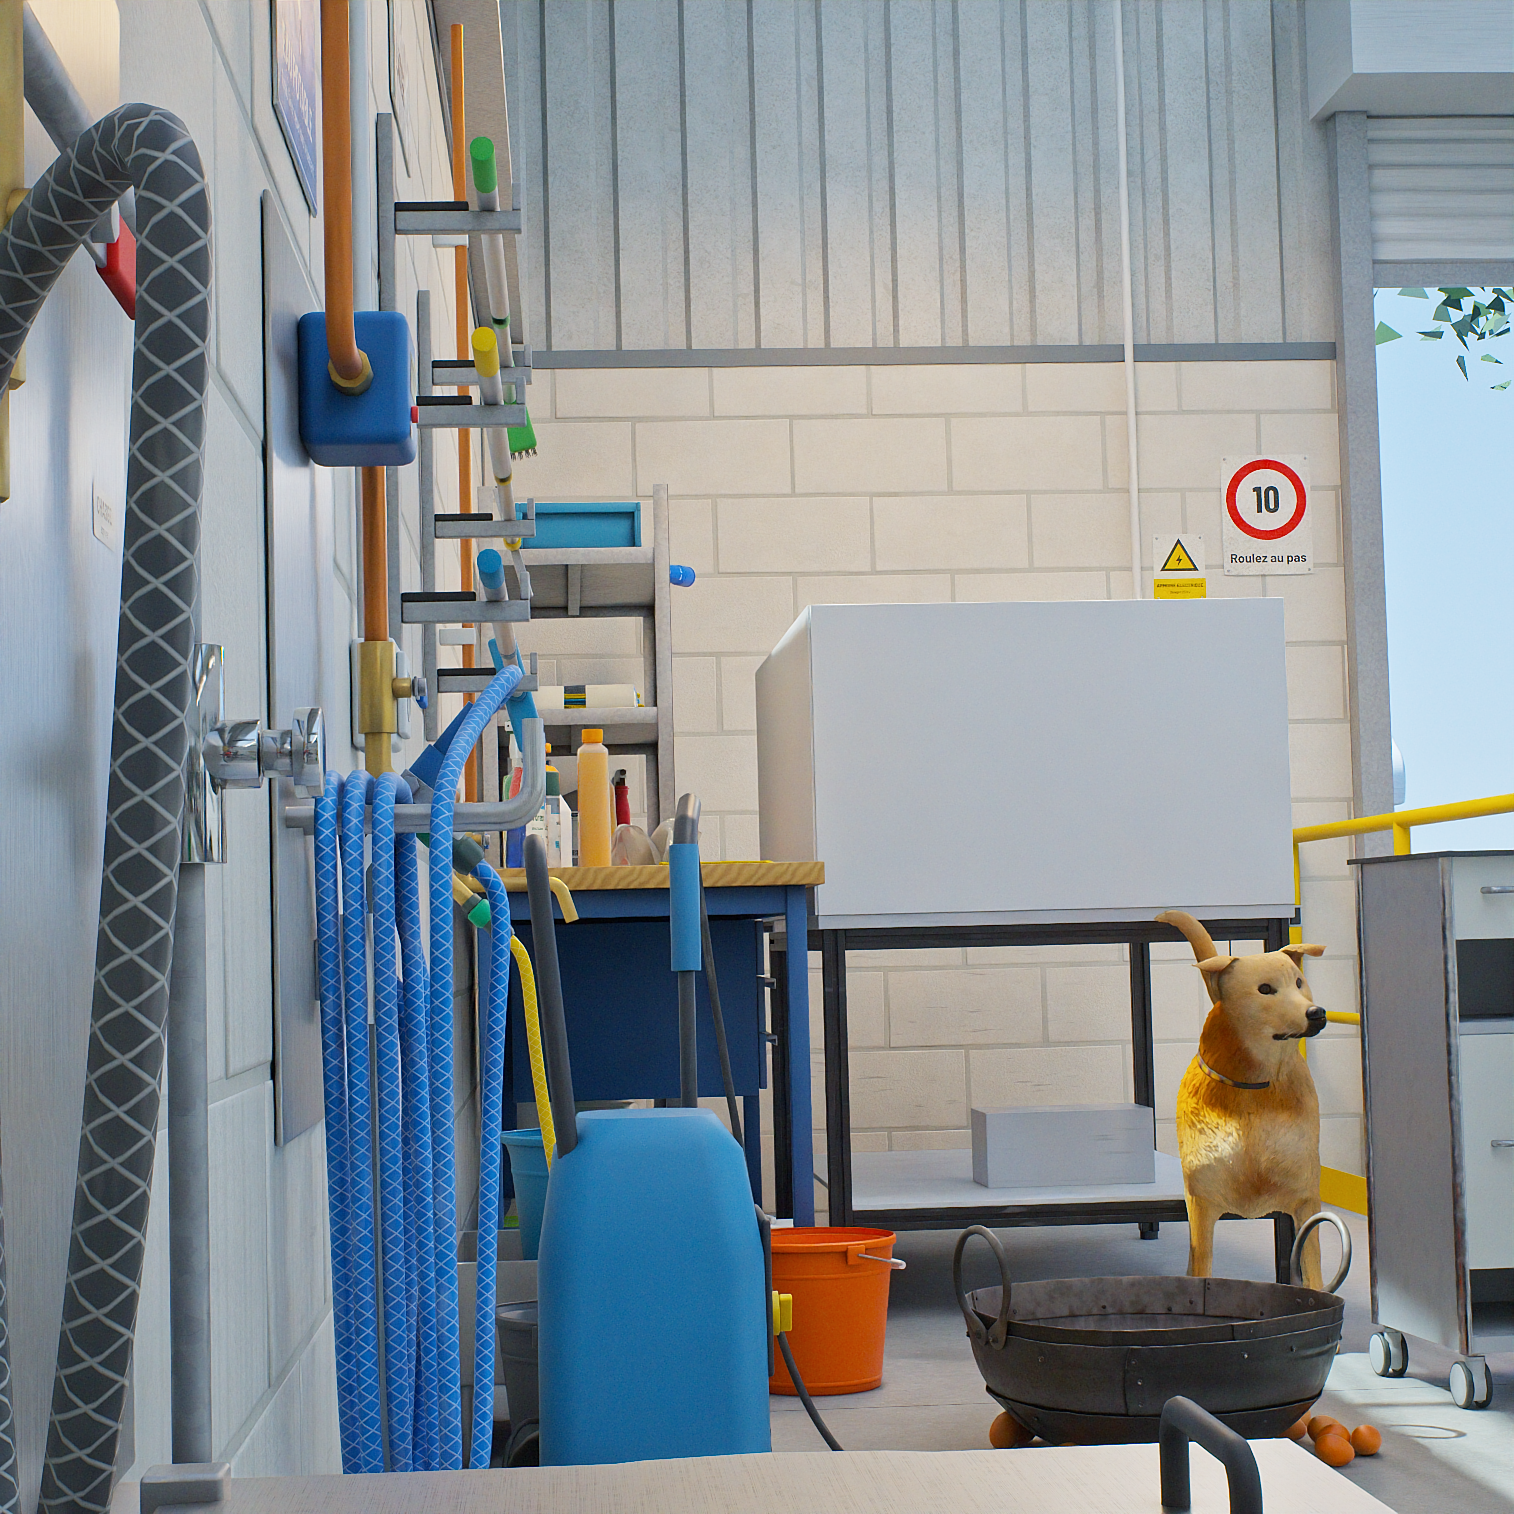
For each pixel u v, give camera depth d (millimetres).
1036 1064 7943
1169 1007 7979
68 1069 1172
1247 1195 5081
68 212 661
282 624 2095
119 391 1346
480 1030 4972
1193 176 8197
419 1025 2249
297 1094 2134
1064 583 8042
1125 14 8217
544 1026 3233
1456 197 8136
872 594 8002
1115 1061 7959
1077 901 5662
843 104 8143
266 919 2004
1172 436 8091
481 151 3221
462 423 3419
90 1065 631
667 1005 5946
